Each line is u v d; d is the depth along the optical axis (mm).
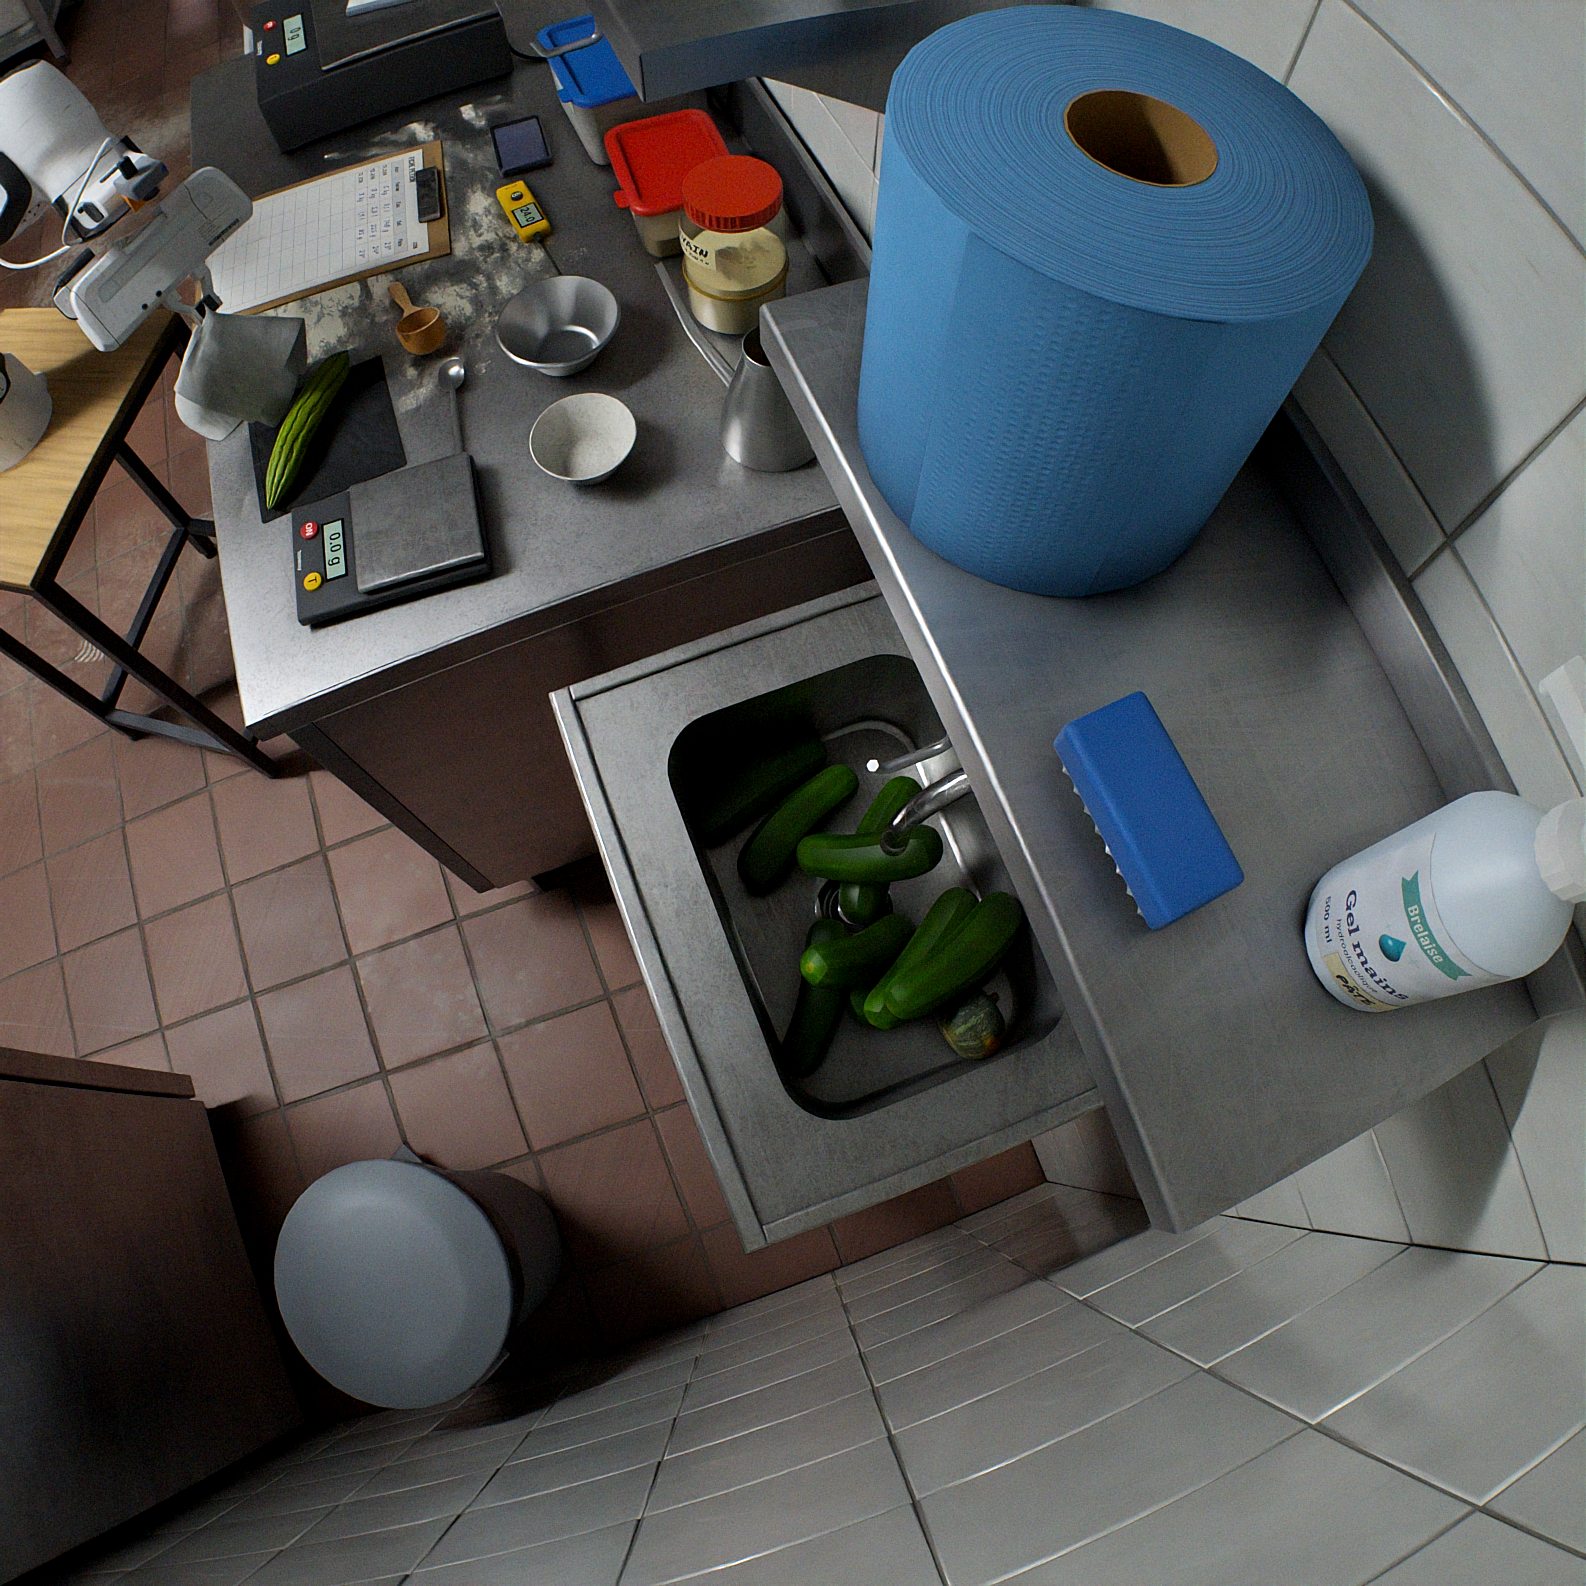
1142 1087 419
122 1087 1321
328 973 1731
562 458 969
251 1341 1361
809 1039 919
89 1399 939
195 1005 1712
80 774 1842
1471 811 331
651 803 895
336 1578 683
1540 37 240
